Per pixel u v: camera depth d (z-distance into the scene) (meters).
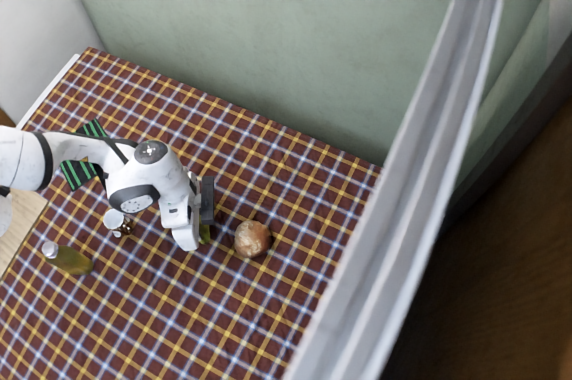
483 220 0.690
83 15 1.594
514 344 0.368
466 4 0.339
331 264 1.096
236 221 1.153
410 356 0.757
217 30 1.335
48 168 0.717
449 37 0.321
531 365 0.312
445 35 0.322
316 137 1.629
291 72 1.351
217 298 1.063
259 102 1.606
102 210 1.173
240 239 1.073
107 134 1.285
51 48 1.509
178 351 1.004
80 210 1.174
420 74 1.082
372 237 0.251
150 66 1.766
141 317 1.041
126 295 1.066
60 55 1.574
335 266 1.093
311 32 1.147
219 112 1.308
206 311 1.048
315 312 1.043
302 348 0.224
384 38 1.037
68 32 1.559
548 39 0.588
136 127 1.293
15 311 1.040
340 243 1.120
